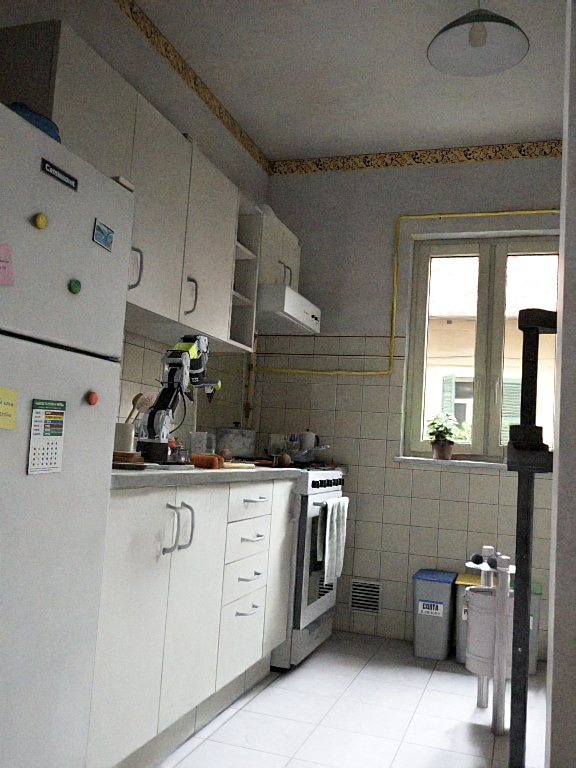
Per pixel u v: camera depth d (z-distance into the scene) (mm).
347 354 4082
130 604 1856
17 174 1331
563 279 689
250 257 3302
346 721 2611
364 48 3099
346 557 3955
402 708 2782
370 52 3126
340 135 3968
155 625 1987
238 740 2381
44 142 1401
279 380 4198
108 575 1753
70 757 1546
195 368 2549
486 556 2911
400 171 4109
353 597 3912
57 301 1455
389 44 3056
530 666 3329
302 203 4284
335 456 4039
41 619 1438
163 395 2328
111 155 2149
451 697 2948
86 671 1593
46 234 1415
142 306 2348
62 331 1473
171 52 3169
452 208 3988
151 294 2401
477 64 2571
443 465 3802
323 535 3246
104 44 2679
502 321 3916
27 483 1384
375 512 3931
